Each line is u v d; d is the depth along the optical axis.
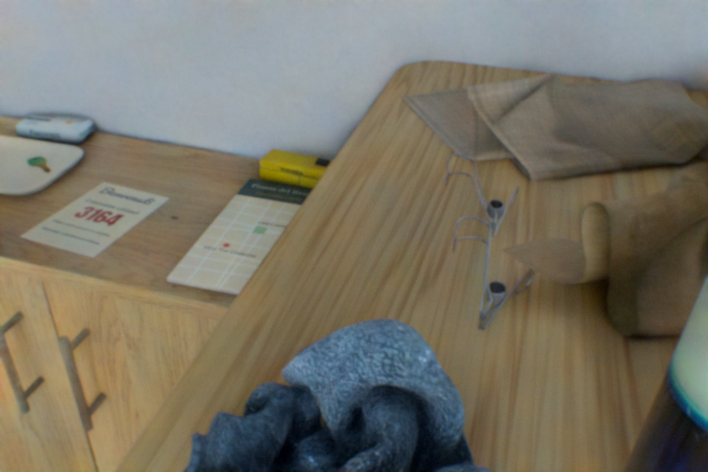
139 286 0.680
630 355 0.360
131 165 0.910
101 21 0.912
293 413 0.282
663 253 0.358
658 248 0.371
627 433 0.313
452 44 0.792
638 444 0.264
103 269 0.702
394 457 0.237
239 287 0.675
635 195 0.519
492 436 0.309
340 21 0.816
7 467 0.989
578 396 0.333
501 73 0.764
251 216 0.795
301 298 0.393
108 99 0.981
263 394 0.275
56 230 0.761
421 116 0.640
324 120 0.897
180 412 0.315
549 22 0.747
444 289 0.405
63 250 0.729
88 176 0.878
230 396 0.325
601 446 0.306
